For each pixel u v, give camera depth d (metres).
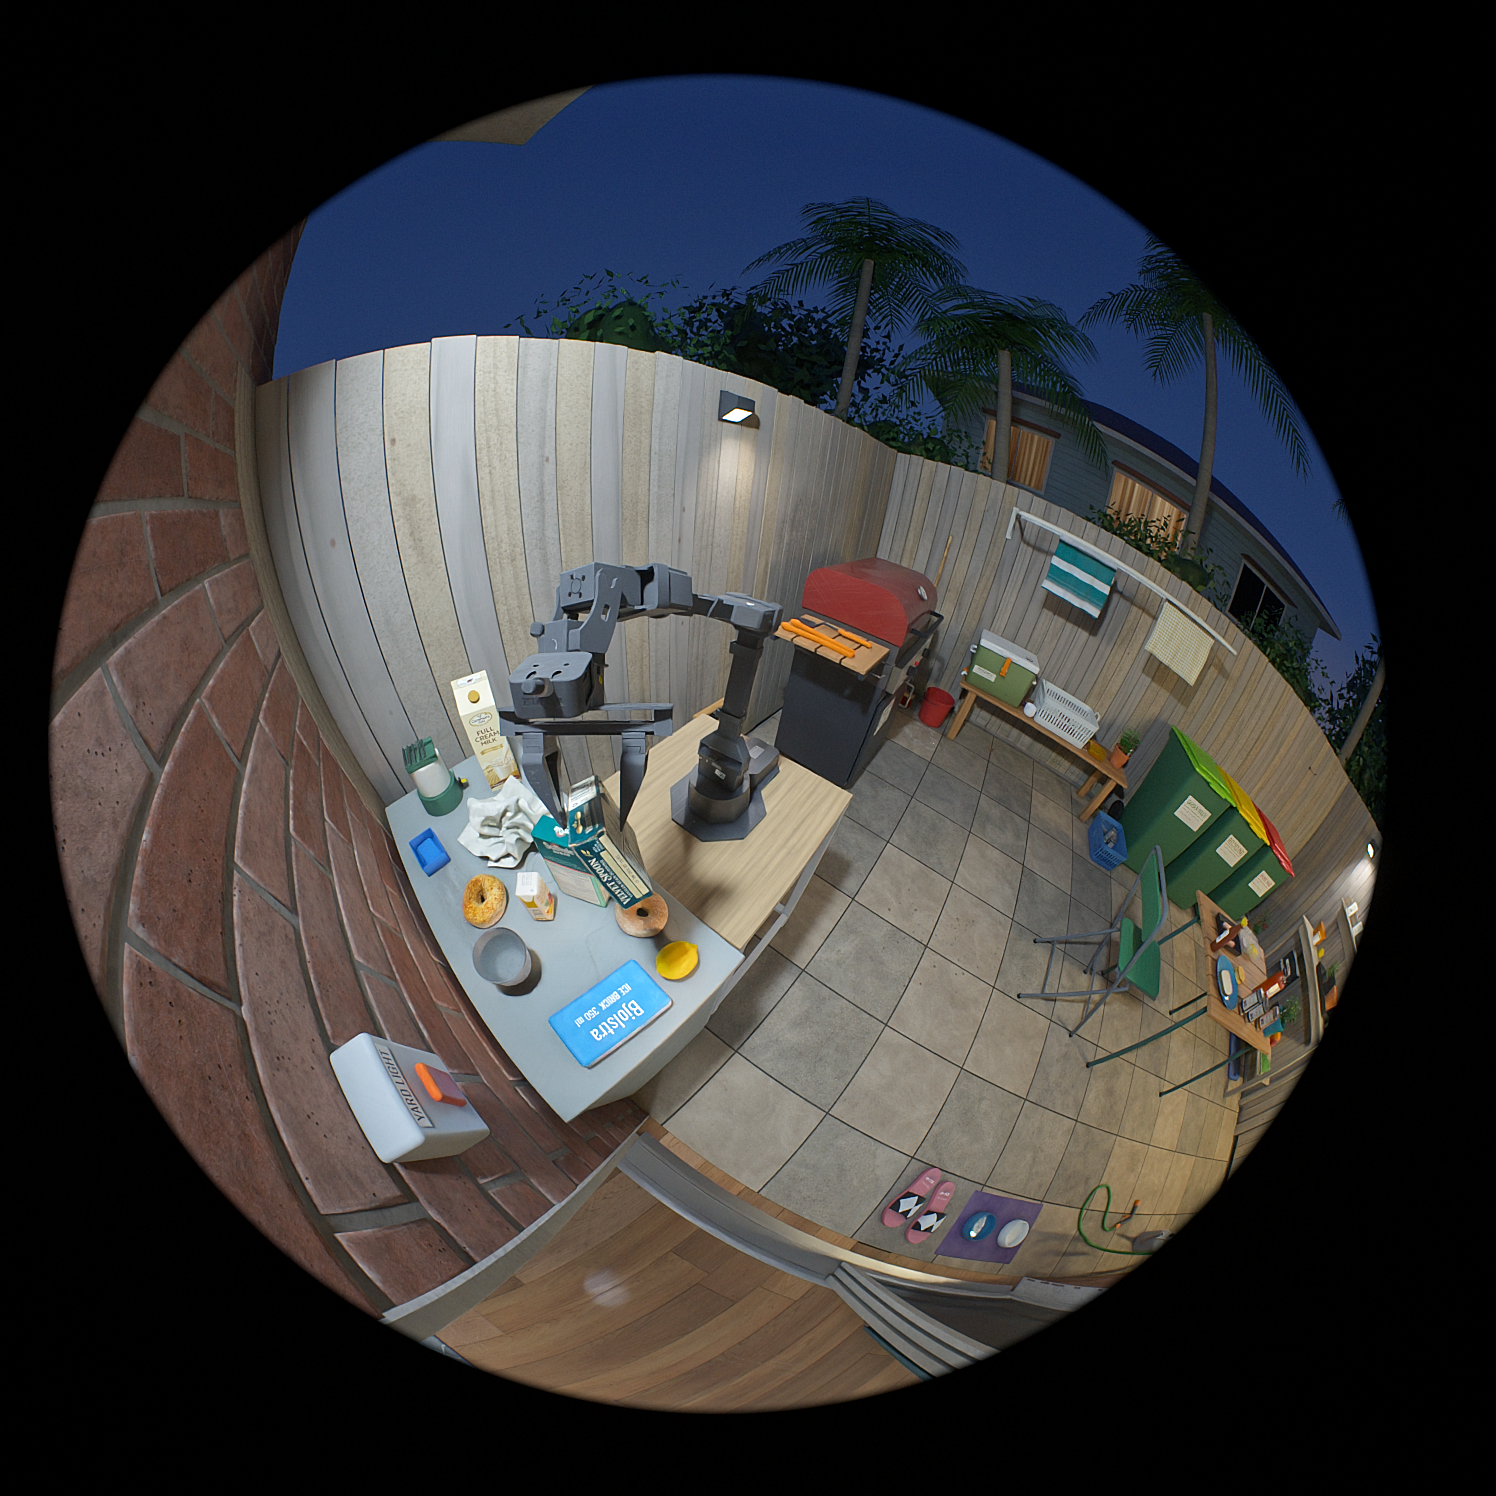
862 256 1.790
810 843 0.769
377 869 0.438
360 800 0.544
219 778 0.114
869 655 1.278
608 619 0.290
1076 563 1.284
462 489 0.571
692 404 0.848
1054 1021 0.946
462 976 0.444
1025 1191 0.371
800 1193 0.601
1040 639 1.970
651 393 0.741
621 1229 0.463
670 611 0.358
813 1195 0.591
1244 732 0.841
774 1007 1.145
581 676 0.208
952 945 1.311
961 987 1.159
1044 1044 0.878
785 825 0.801
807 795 0.872
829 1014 1.121
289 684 0.335
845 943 1.343
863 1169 0.649
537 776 0.296
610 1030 0.407
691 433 0.916
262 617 0.258
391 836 0.646
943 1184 0.521
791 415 1.149
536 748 0.296
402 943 0.360
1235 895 0.732
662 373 0.717
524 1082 0.370
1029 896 1.469
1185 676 0.937
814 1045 1.032
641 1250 0.403
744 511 1.282
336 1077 0.085
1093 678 1.775
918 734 2.440
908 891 1.528
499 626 0.828
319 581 0.417
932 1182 0.541
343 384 0.228
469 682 0.611
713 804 0.743
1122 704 1.659
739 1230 0.491
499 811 0.616
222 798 0.112
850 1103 0.855
